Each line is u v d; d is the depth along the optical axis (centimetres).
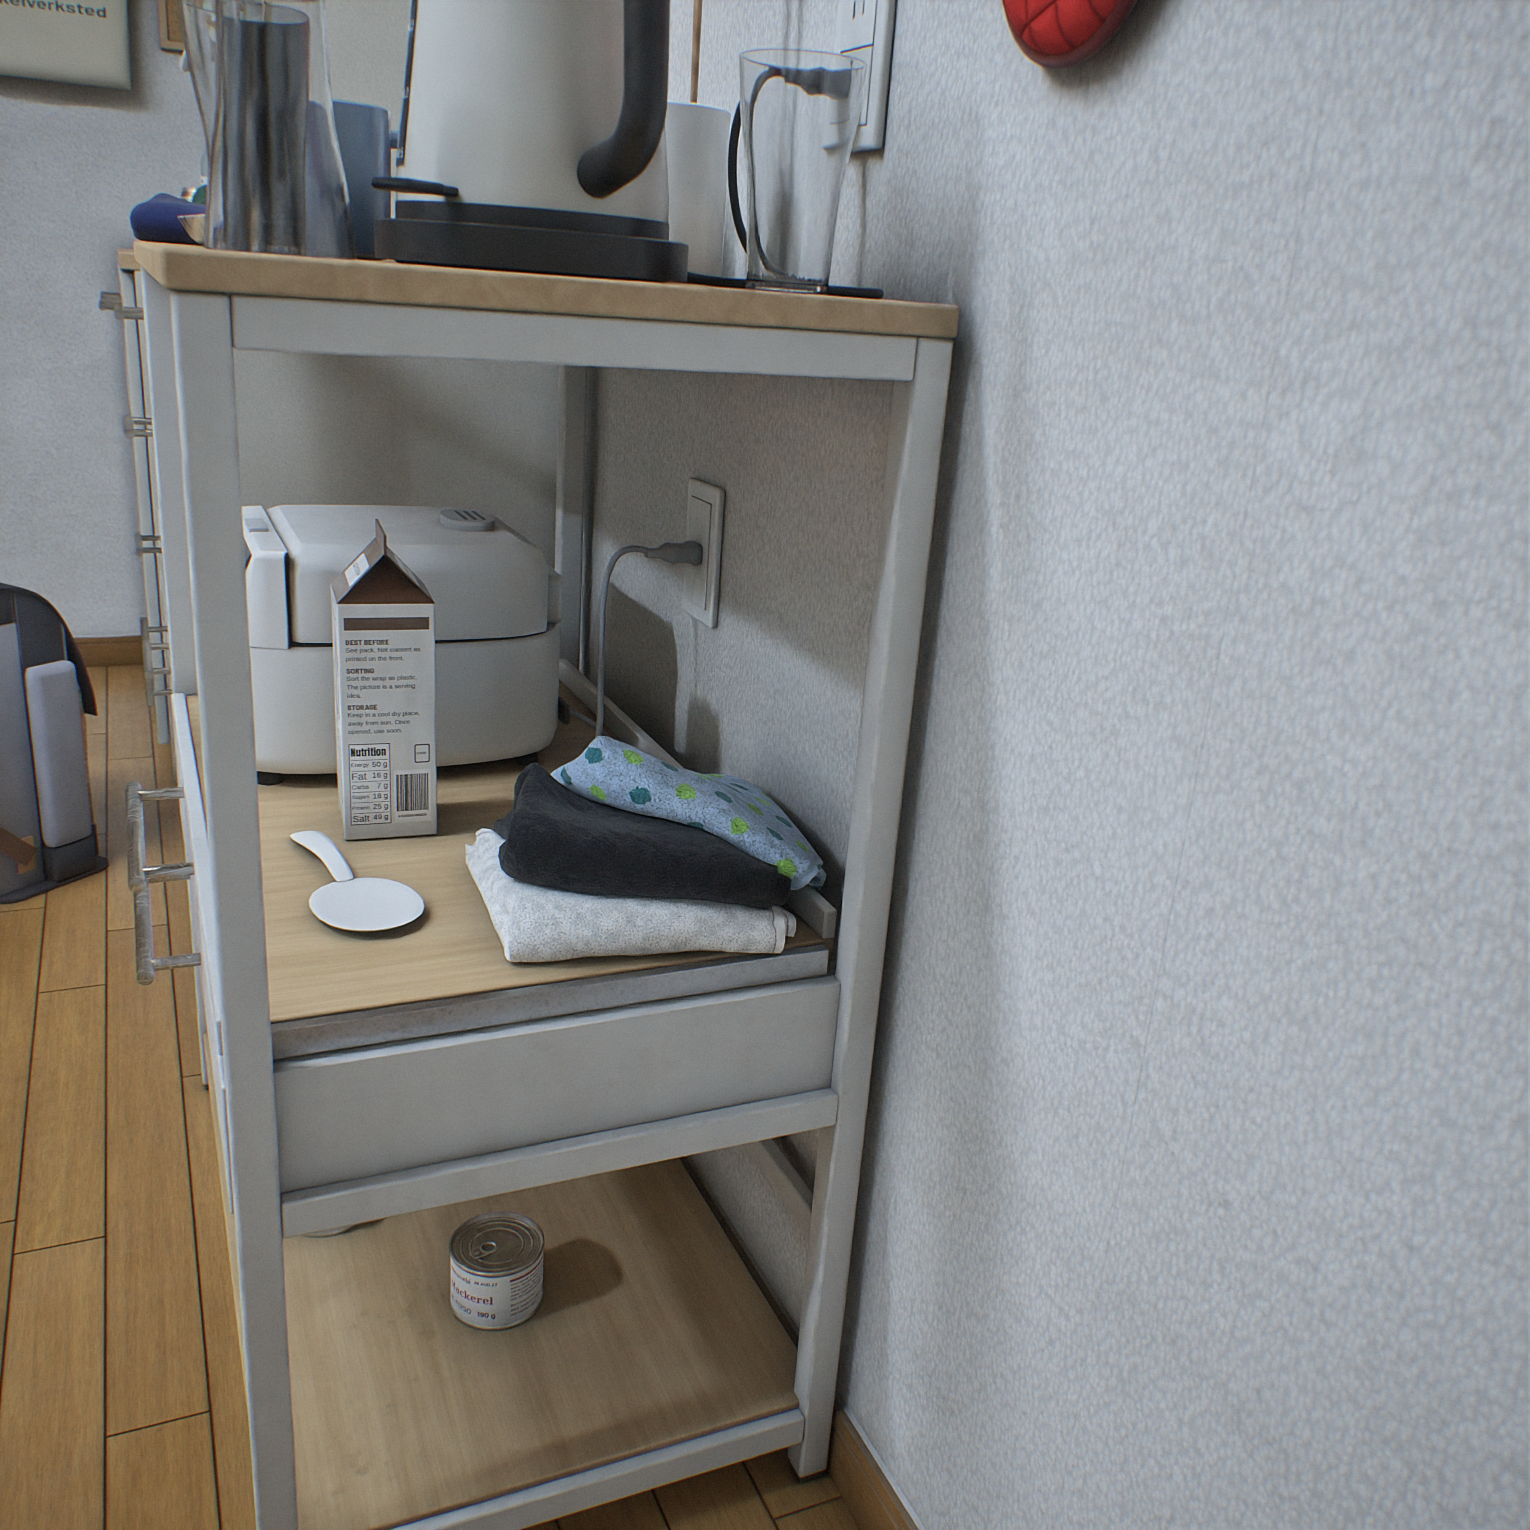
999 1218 84.0
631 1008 87.9
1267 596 60.2
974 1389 88.3
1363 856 56.5
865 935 90.9
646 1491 105.2
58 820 192.2
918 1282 94.0
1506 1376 52.2
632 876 89.2
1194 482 63.8
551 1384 104.9
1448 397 51.3
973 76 77.5
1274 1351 63.4
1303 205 56.8
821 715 101.0
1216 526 62.8
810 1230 100.8
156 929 185.1
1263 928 62.0
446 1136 84.2
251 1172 78.2
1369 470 54.8
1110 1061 72.9
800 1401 104.9
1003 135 75.3
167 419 126.8
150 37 263.0
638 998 88.1
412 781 104.2
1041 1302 80.5
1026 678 77.2
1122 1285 73.4
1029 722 77.2
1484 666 50.7
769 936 90.7
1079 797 73.6
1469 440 50.6
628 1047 87.6
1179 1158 68.4
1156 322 65.4
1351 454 55.5
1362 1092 57.5
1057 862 75.8
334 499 142.4
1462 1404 54.1
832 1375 103.9
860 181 89.9
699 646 122.1
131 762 243.2
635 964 88.9
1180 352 64.0
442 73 71.6
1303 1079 60.5
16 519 280.8
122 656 297.1
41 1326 116.6
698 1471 101.4
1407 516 53.3
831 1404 104.9
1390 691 54.7
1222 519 62.4
